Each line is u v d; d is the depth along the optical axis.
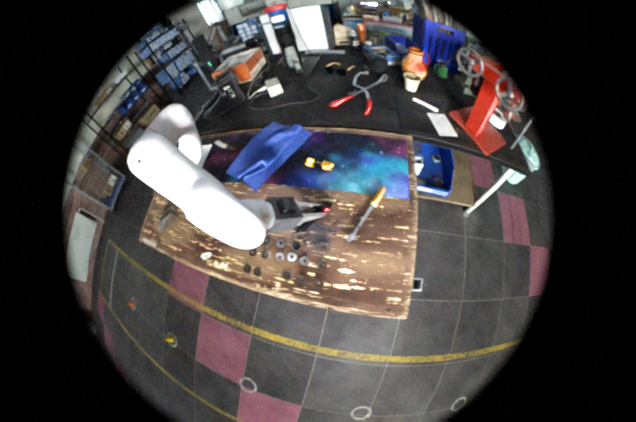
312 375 1.041
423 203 1.331
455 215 1.239
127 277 1.661
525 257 0.903
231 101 0.914
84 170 1.450
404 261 0.504
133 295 1.546
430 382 0.819
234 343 1.213
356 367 1.013
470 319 0.928
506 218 1.092
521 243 0.963
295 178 0.668
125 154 2.644
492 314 0.869
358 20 1.699
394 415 0.760
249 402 0.989
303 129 0.749
